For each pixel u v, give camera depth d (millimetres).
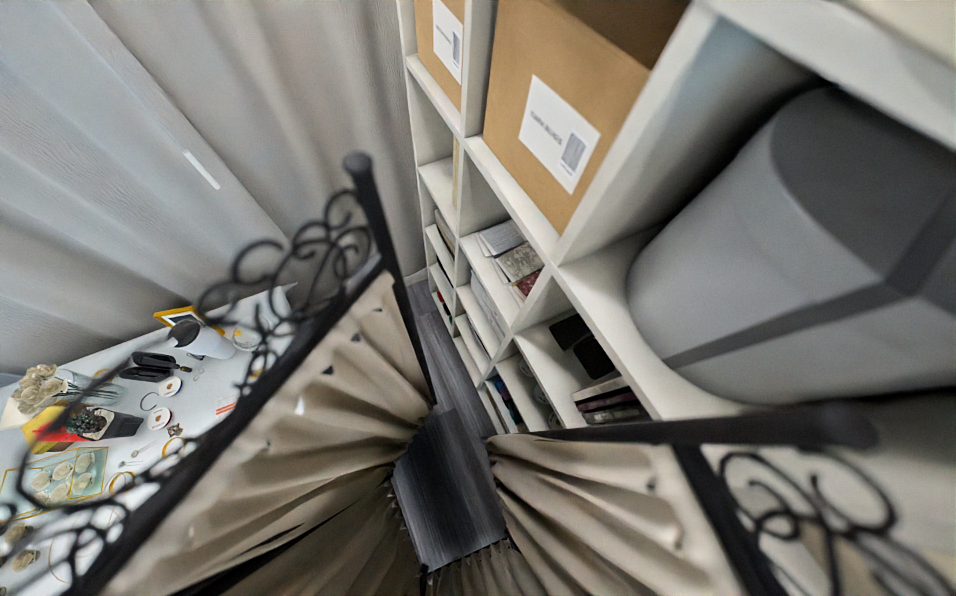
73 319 1131
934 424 275
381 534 1013
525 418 1044
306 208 1334
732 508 227
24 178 750
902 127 272
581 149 406
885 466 255
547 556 762
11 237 867
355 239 1526
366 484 994
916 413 302
